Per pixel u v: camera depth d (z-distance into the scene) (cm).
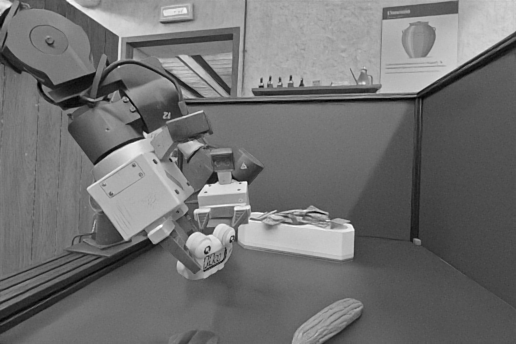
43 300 40.1
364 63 175.9
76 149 177.8
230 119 102.0
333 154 92.1
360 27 177.1
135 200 21.3
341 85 160.0
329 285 51.9
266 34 192.6
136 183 21.2
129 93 24.0
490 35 159.1
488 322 41.3
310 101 94.5
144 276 52.7
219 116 103.1
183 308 41.9
